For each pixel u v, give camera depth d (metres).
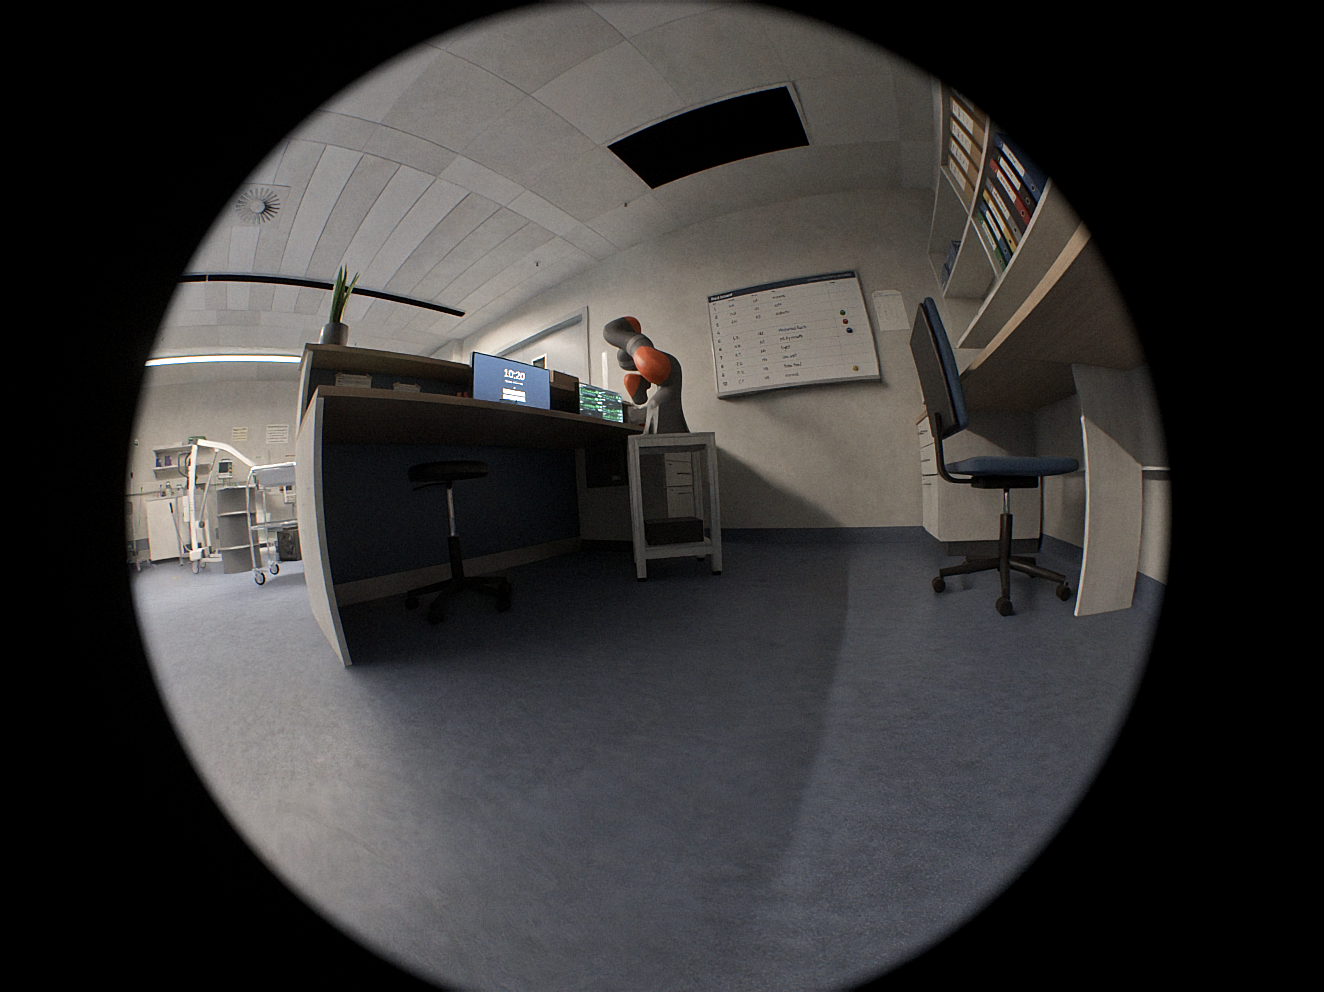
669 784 0.421
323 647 0.783
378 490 1.405
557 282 3.207
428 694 0.644
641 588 1.516
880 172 1.392
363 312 2.758
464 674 0.758
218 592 1.091
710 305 2.414
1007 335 0.470
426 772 0.401
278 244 1.172
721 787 0.404
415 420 1.136
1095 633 0.367
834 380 1.981
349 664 0.711
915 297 1.667
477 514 1.906
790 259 2.068
